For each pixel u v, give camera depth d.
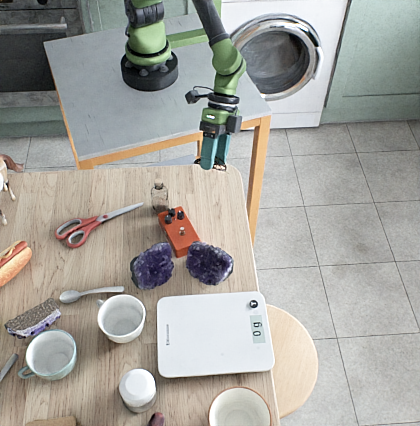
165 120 1.452
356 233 2.327
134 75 1.504
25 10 2.058
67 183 1.285
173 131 1.424
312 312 2.081
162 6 1.390
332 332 2.028
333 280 2.174
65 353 1.000
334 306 2.099
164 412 0.942
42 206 1.239
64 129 2.682
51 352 1.000
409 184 2.512
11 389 0.966
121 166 2.573
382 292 2.140
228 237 1.186
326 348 1.987
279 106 2.612
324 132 2.736
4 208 1.234
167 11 2.157
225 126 1.124
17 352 1.011
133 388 0.906
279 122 2.699
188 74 1.582
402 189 2.492
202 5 1.082
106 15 2.151
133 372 0.925
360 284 2.163
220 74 1.106
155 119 1.454
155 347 1.019
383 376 1.920
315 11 2.217
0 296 1.087
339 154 2.635
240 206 1.243
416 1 2.204
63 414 0.938
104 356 1.007
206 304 1.059
